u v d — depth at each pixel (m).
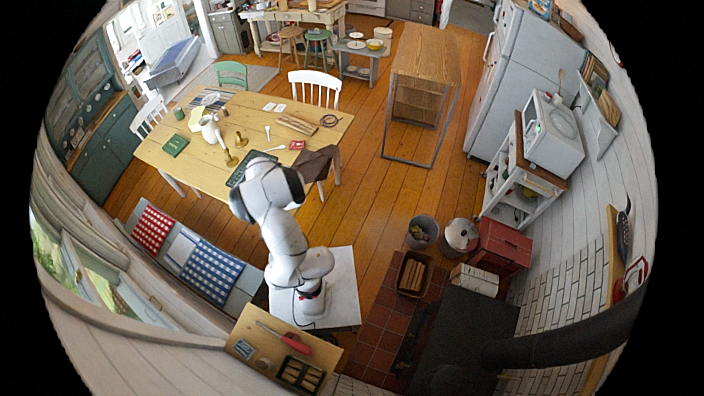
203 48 4.082
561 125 1.218
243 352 0.823
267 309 1.865
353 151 2.568
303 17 2.718
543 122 1.218
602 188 0.936
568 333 0.506
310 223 2.206
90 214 1.275
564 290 1.059
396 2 3.855
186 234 1.677
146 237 1.620
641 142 0.452
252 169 0.766
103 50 1.436
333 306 1.184
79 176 1.810
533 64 1.358
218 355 0.739
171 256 1.595
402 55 1.760
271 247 0.735
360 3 4.123
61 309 0.175
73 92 1.267
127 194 2.429
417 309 1.715
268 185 0.695
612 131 0.788
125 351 0.309
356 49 2.684
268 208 0.695
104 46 1.419
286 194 0.712
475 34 4.151
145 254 1.980
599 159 0.996
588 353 0.360
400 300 1.876
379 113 2.833
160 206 2.330
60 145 1.370
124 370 0.242
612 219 0.672
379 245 2.099
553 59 1.207
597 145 1.026
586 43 0.941
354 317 1.156
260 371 0.809
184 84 3.432
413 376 1.046
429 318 1.520
